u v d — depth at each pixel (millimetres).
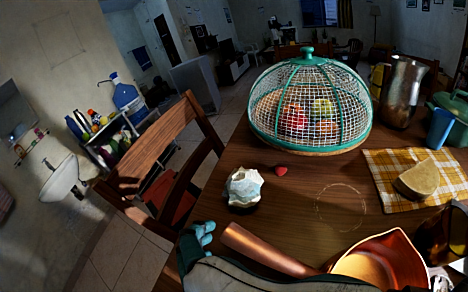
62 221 729
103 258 876
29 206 469
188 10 1987
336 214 214
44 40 452
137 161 312
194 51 2336
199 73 1825
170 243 951
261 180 264
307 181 280
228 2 3183
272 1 2868
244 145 410
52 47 542
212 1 2553
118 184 256
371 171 240
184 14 1931
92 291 616
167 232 337
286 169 290
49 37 482
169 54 3334
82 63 853
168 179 745
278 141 272
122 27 2442
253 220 253
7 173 324
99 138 1141
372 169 242
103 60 1044
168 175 771
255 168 342
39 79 521
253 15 3305
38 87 529
